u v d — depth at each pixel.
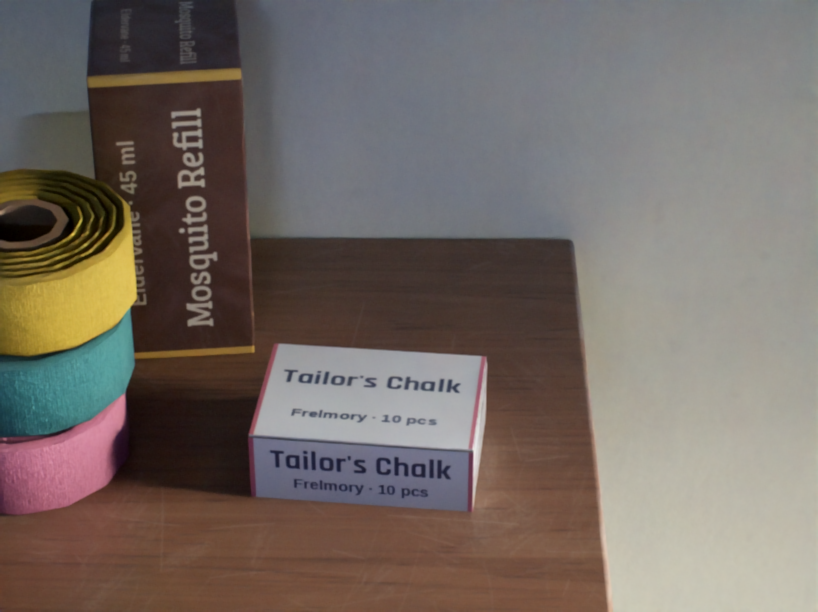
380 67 0.681
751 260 0.721
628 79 0.683
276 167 0.701
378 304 0.681
